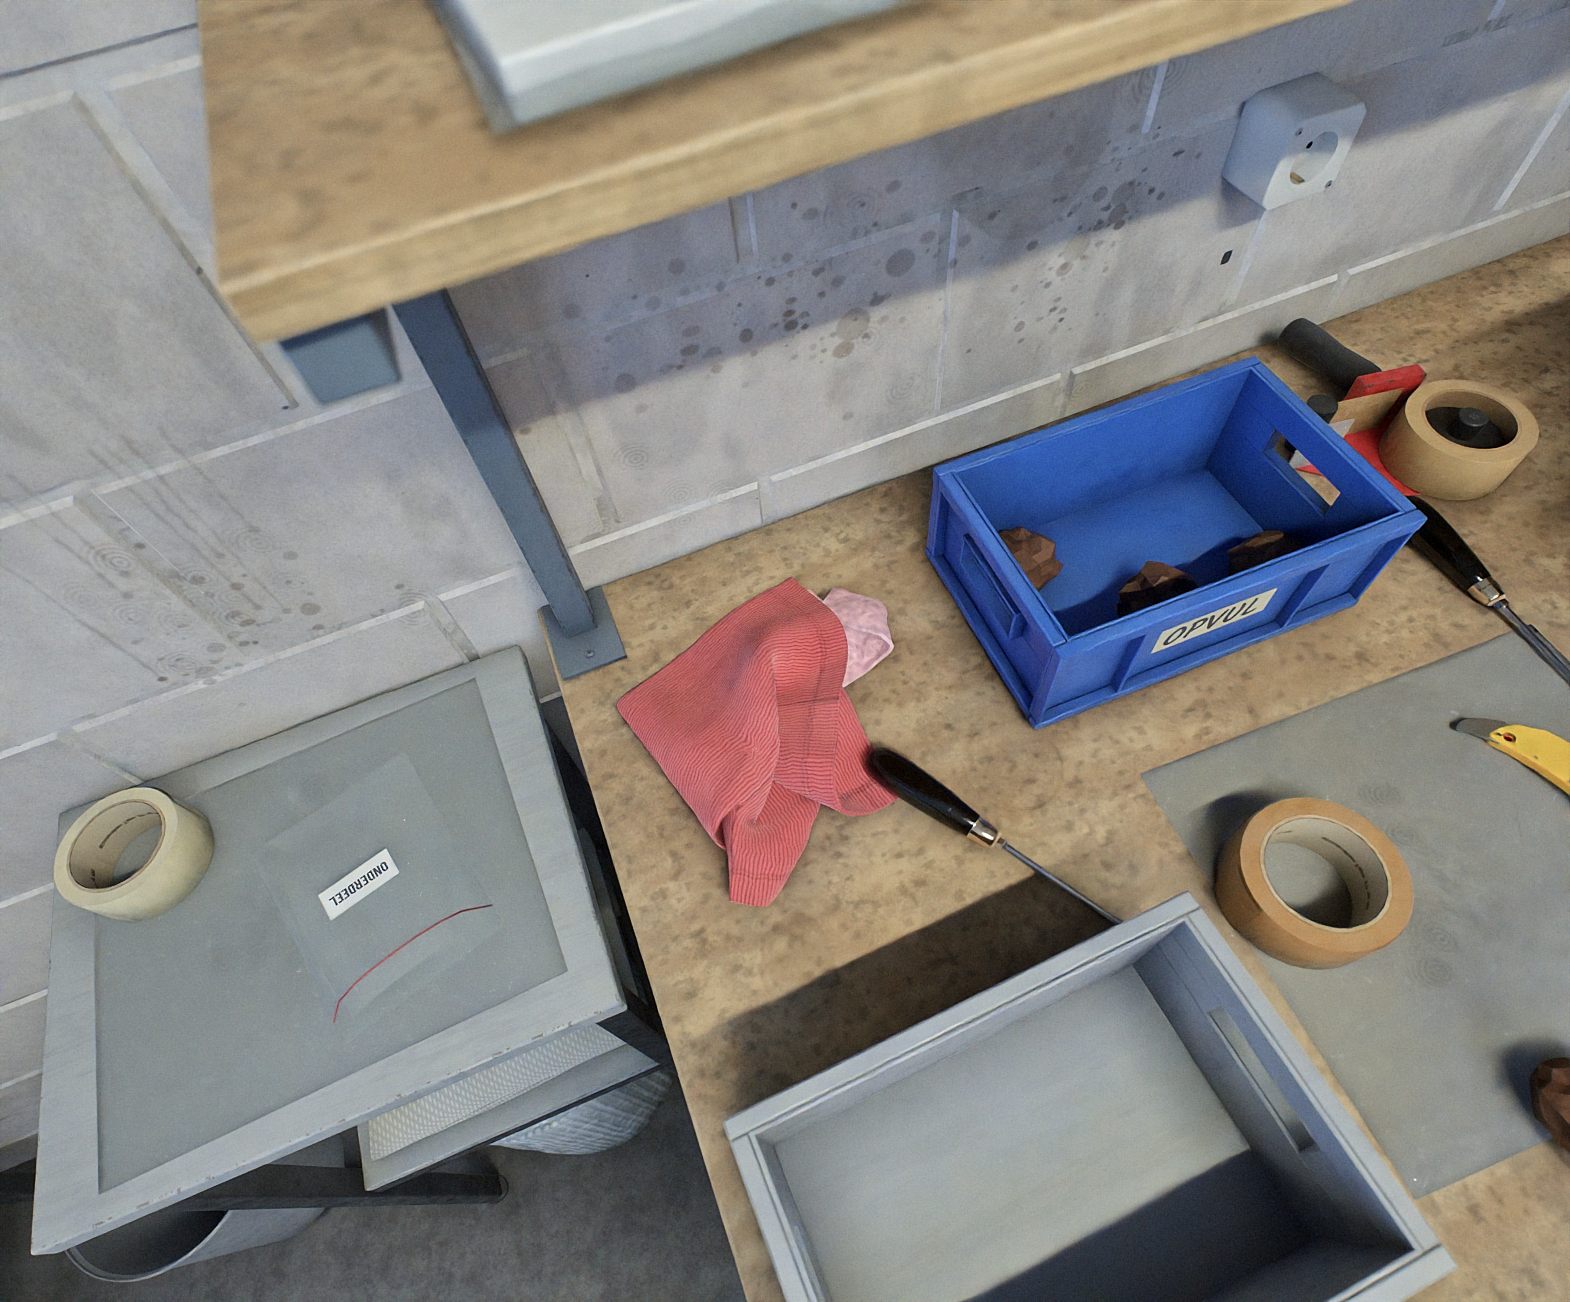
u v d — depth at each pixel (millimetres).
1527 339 881
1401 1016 574
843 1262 528
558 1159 1375
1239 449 775
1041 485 756
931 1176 547
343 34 281
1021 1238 527
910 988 611
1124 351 860
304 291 220
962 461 705
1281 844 640
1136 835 653
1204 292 828
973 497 734
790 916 645
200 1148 636
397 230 218
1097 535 796
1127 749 690
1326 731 682
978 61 238
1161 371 900
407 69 264
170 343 521
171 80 426
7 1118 1287
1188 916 505
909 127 246
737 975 627
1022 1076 572
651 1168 1357
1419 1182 527
